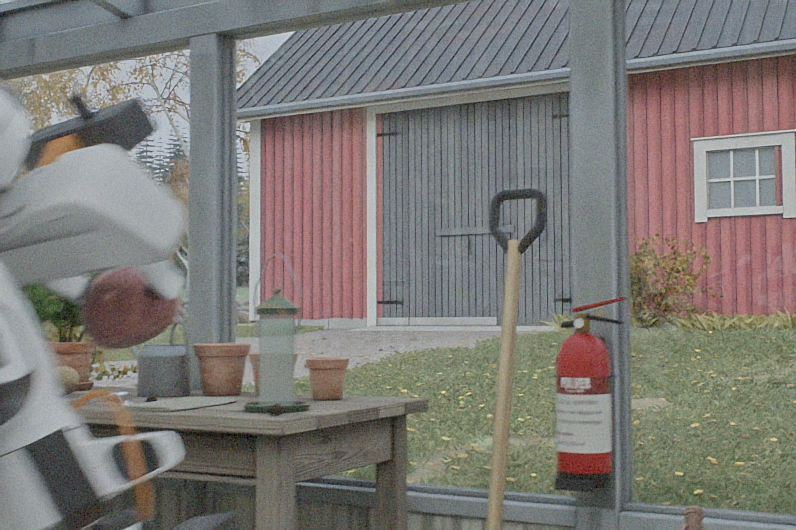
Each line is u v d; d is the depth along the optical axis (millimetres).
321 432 2008
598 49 2178
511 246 2245
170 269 719
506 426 2152
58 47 2965
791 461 5537
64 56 2952
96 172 634
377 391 8458
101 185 631
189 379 2453
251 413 1961
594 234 2164
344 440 2080
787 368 8243
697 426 6587
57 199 631
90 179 631
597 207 2163
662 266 11016
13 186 711
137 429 2047
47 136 729
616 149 2176
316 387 2284
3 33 3165
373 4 2454
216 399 2193
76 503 573
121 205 634
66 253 692
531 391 8026
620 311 2160
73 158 659
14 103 664
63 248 688
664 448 6044
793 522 1977
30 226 667
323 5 2521
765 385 7698
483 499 2271
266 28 2650
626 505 2136
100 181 632
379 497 2258
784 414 6683
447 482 5588
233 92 2723
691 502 5013
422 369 9407
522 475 5668
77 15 3013
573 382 2037
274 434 1830
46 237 688
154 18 2790
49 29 3067
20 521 561
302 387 8881
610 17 2170
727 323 10917
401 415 2203
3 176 647
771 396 7239
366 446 2155
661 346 9848
